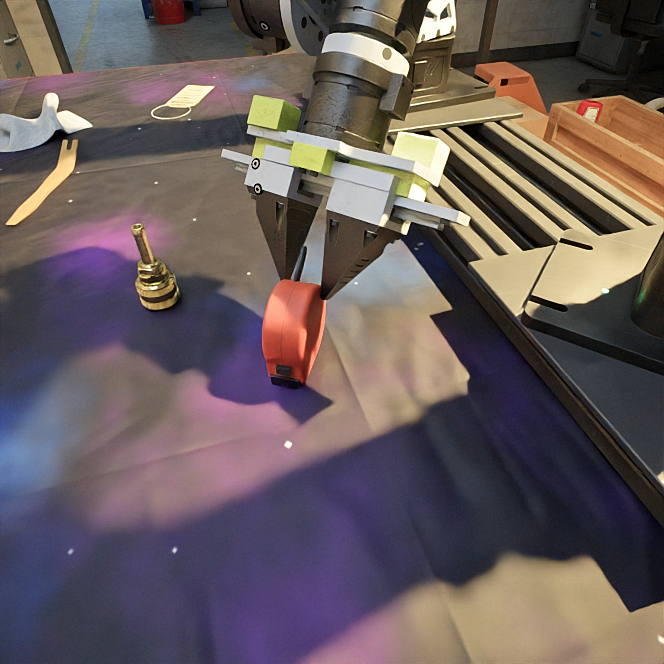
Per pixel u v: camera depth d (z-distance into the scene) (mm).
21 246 493
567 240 393
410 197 294
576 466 306
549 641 237
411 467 306
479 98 654
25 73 2243
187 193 571
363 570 261
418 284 442
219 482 300
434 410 338
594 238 392
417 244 489
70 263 471
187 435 325
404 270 457
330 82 300
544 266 382
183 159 640
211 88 839
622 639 237
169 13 4616
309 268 461
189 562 265
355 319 408
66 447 319
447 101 638
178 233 508
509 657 232
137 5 5362
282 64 951
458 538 273
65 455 315
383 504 289
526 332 332
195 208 546
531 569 261
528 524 279
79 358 378
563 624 242
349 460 310
